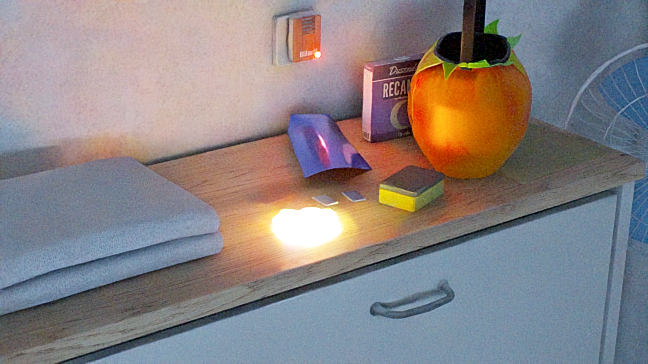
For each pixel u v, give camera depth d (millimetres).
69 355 1580
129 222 1701
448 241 1968
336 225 1872
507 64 1980
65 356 1577
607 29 2687
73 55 1967
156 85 2072
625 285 2980
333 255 1797
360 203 1966
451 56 2181
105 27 1985
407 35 2360
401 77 2186
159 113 2092
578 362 2236
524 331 2119
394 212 1938
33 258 1614
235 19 2124
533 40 2564
